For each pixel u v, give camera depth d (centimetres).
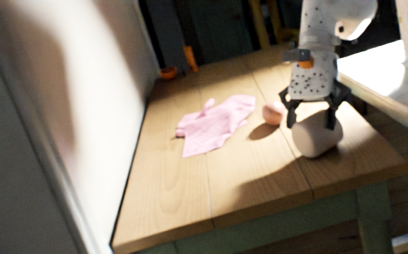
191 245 87.7
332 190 82.9
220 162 101.4
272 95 133.5
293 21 455.9
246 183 89.9
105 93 111.9
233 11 446.6
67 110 82.8
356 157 88.6
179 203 89.2
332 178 83.8
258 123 116.6
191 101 147.5
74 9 105.2
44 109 67.5
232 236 88.1
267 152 100.1
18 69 63.9
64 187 68.2
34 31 77.5
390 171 83.1
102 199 88.3
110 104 113.7
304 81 93.5
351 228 189.6
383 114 282.2
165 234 81.8
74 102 87.7
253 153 101.4
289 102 95.6
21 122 63.4
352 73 122.5
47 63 79.4
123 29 158.6
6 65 61.4
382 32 290.2
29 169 65.4
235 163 99.1
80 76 95.9
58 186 67.3
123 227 86.1
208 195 89.5
